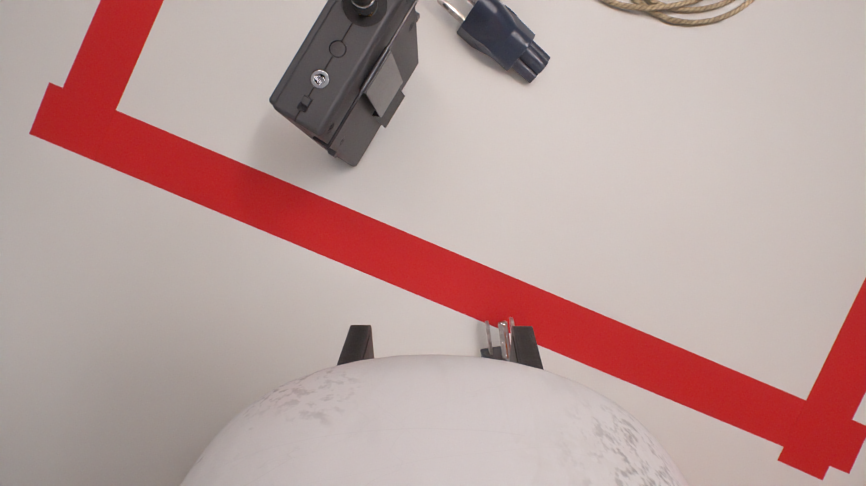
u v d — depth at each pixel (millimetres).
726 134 248
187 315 244
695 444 255
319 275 245
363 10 154
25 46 236
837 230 252
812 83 248
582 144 246
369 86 169
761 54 247
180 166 241
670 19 242
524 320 249
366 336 92
